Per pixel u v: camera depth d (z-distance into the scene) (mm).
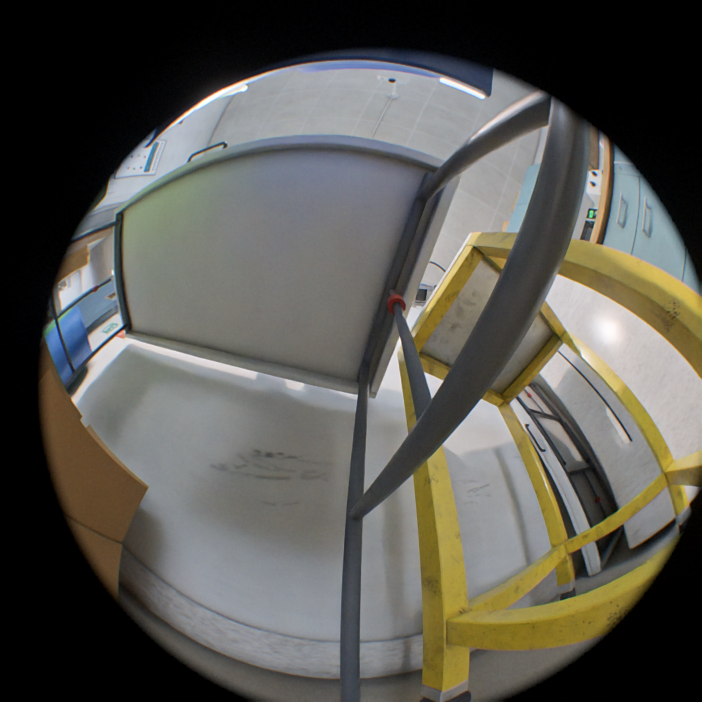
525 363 510
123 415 220
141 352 388
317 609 168
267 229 282
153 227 157
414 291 360
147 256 210
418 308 1722
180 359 460
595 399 343
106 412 174
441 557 141
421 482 229
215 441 342
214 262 305
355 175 222
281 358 501
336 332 455
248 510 270
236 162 142
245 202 226
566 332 382
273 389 520
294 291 384
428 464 233
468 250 304
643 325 151
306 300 400
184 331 415
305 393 549
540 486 340
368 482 403
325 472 392
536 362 481
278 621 123
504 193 1134
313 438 448
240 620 92
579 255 85
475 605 100
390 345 443
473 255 304
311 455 412
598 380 338
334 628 142
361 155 189
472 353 62
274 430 427
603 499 358
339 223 292
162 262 250
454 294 364
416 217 267
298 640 99
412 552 297
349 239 316
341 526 311
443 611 92
